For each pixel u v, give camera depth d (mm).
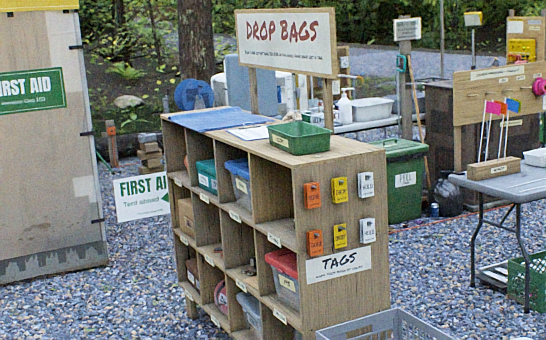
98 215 5324
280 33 3546
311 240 2840
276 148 3106
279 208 3266
